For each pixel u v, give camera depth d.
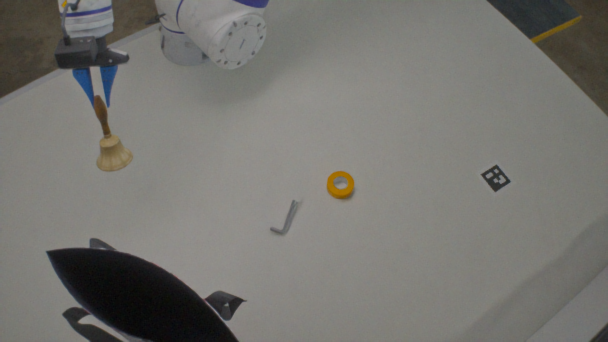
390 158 1.227
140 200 1.157
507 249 1.106
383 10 1.501
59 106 1.298
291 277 1.069
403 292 1.054
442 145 1.250
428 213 1.152
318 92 1.329
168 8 1.183
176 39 1.309
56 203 1.147
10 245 1.085
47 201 1.149
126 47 1.410
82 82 0.901
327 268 1.081
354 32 1.448
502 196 1.177
